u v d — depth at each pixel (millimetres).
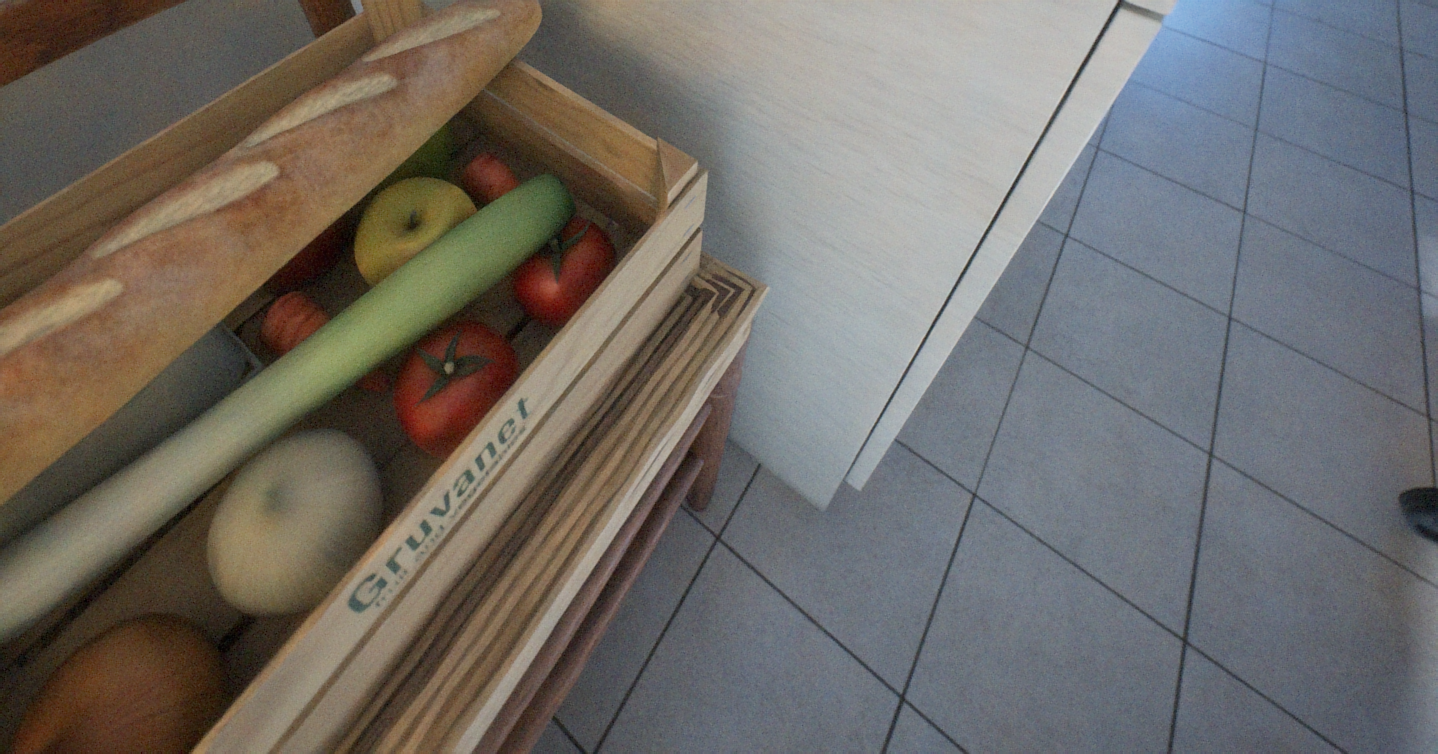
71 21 431
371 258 404
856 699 644
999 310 926
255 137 351
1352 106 1208
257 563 298
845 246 476
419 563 292
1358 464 792
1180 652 670
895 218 430
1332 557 727
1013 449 801
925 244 426
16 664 317
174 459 314
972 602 697
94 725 255
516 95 475
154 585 336
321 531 309
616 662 661
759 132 467
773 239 526
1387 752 621
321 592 310
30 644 320
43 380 266
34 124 497
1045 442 807
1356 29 1361
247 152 338
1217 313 925
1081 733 628
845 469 662
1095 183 1081
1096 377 862
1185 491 771
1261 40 1335
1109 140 1146
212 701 281
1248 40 1334
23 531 306
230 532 305
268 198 326
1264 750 621
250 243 320
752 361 660
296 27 638
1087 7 289
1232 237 1012
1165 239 1008
